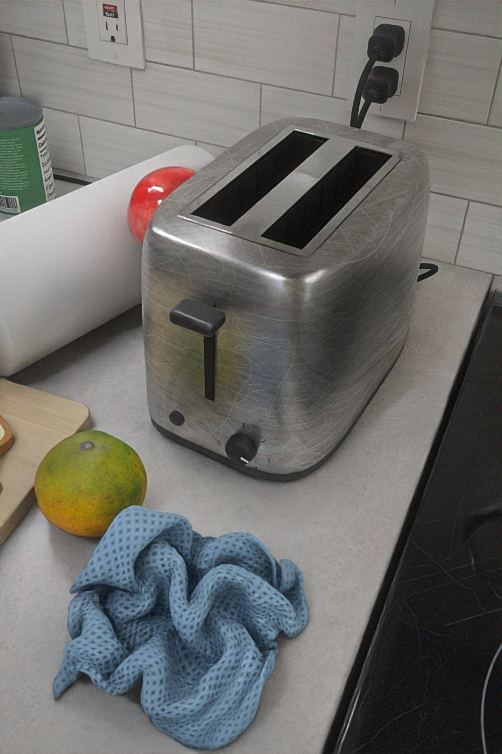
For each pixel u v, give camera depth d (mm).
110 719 486
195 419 617
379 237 562
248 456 594
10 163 869
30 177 887
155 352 600
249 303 524
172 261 542
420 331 777
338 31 762
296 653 521
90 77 905
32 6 880
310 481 631
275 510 608
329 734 494
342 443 662
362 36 751
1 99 894
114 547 512
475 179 797
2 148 857
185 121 890
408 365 739
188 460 644
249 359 551
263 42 798
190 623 491
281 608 515
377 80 738
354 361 599
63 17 872
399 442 665
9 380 711
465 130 771
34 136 866
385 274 594
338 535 592
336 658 519
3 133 846
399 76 759
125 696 497
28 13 887
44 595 549
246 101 845
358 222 560
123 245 708
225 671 484
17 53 925
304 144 672
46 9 875
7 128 843
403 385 718
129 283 721
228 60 825
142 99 895
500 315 790
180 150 795
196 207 568
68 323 688
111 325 773
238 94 844
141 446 655
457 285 837
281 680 507
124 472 561
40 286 659
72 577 560
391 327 664
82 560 571
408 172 617
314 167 618
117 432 666
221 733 465
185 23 820
